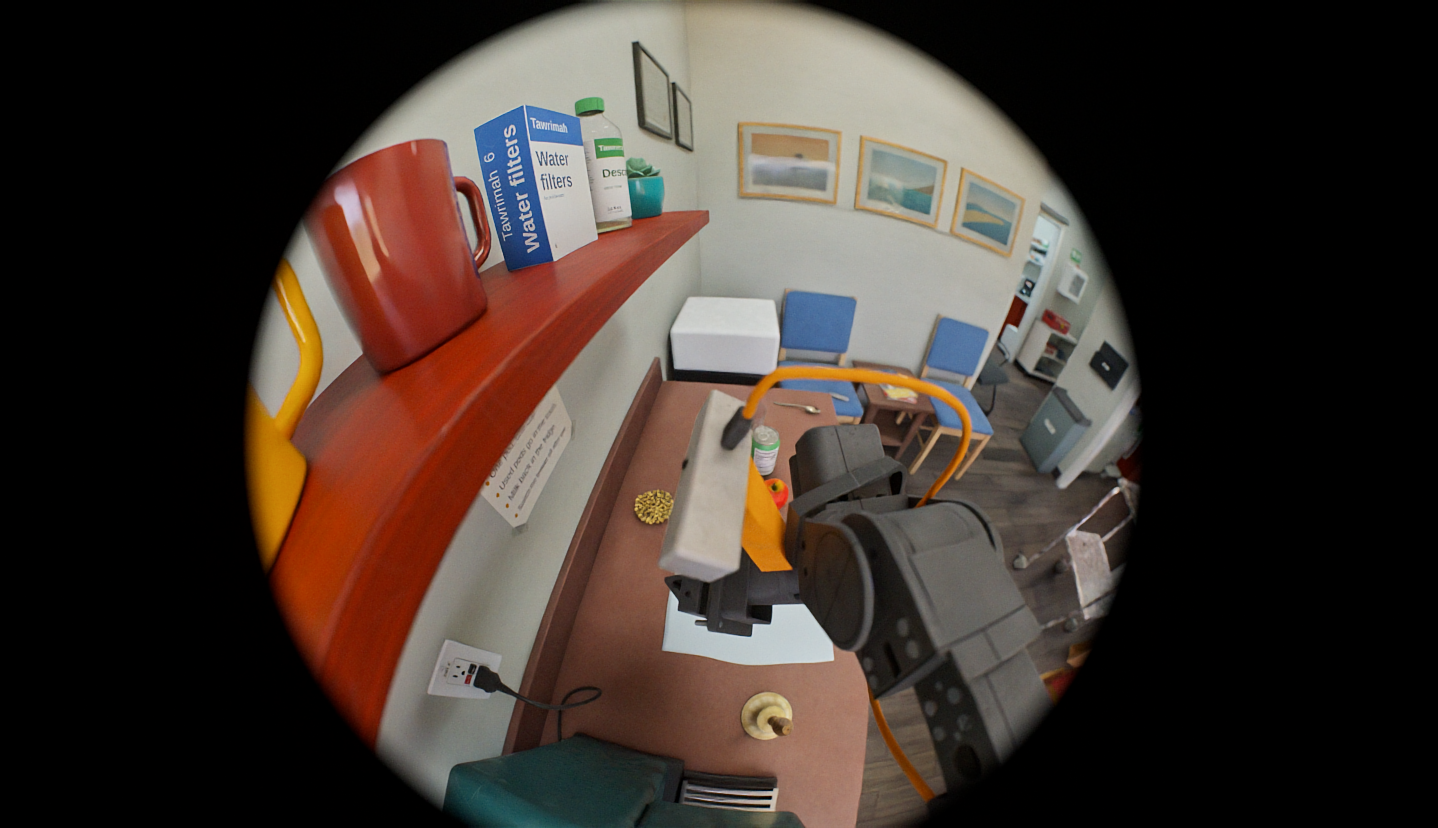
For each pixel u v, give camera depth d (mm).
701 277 1600
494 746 224
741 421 121
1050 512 1267
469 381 79
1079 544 696
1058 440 1301
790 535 162
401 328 85
